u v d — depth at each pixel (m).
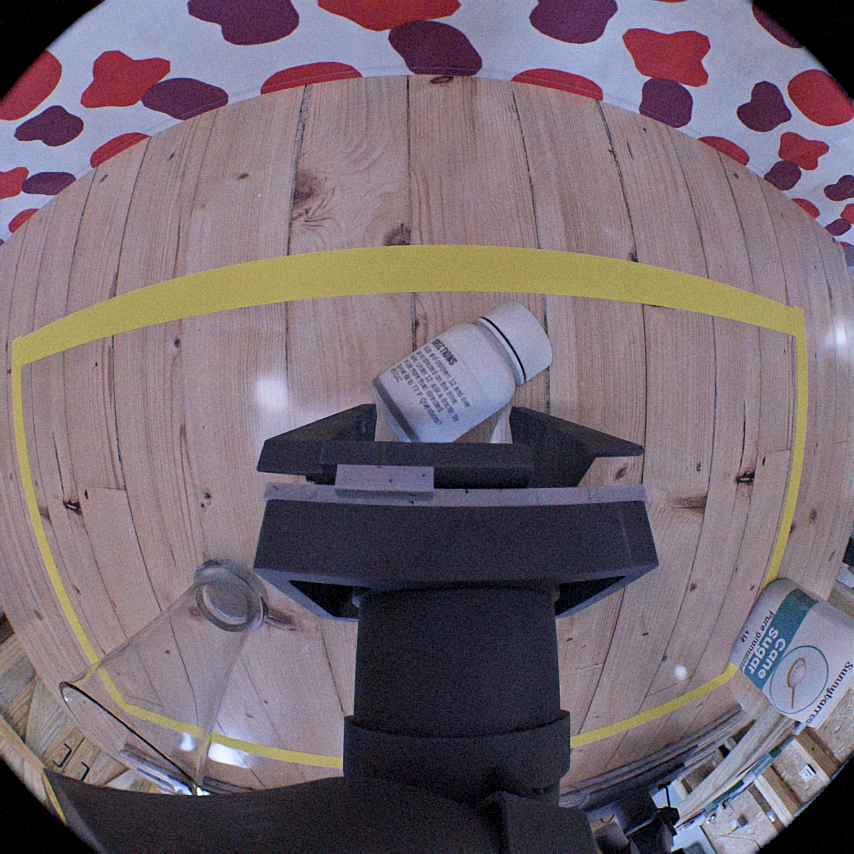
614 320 0.210
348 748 0.062
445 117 0.185
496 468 0.087
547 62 0.151
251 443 0.209
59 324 0.185
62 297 0.182
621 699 0.259
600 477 0.223
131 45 0.053
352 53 0.146
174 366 0.199
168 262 0.189
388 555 0.077
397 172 0.191
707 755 0.294
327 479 0.092
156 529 0.213
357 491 0.083
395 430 0.168
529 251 0.201
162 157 0.174
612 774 0.283
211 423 0.206
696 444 0.224
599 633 0.242
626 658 0.249
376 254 0.198
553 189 0.196
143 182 0.176
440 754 0.052
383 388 0.168
